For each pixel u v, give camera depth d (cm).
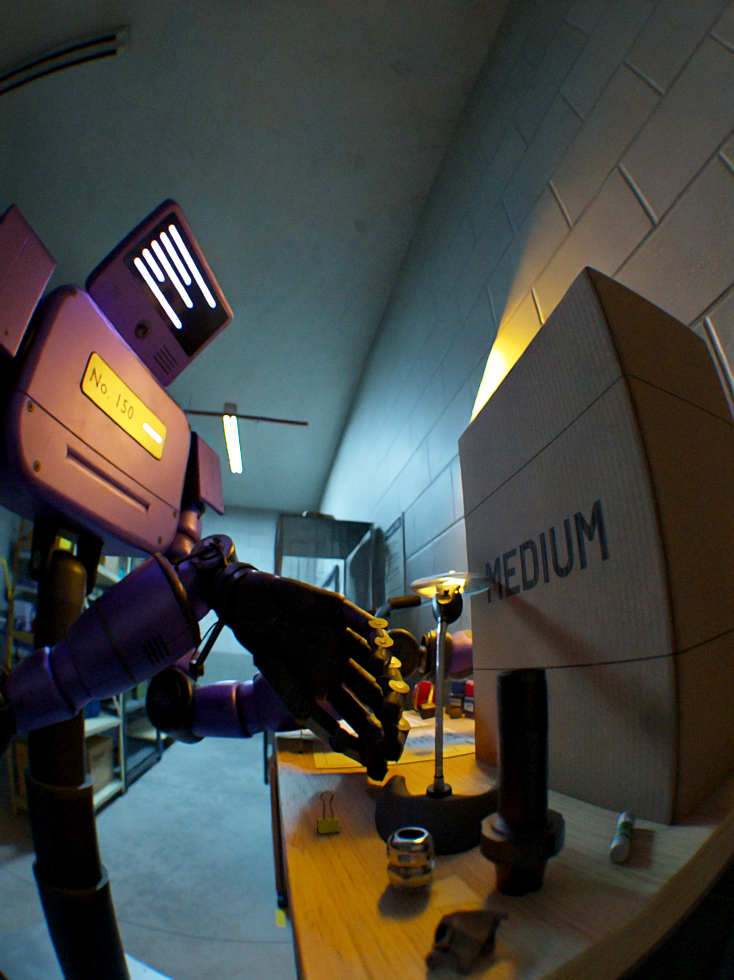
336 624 48.9
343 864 21.2
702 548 23.6
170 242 62.0
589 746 27.0
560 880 15.7
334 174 169.2
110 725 190.0
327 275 231.0
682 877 11.2
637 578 24.7
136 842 138.7
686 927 26.4
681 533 23.2
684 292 47.5
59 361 44.2
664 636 21.3
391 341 235.5
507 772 18.3
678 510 23.8
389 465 222.3
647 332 30.3
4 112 70.6
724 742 18.9
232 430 383.1
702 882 11.3
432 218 173.0
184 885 116.1
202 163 151.3
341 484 383.5
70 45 63.4
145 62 93.4
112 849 122.1
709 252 40.6
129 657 43.2
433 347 165.7
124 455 62.3
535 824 16.6
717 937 19.5
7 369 36.5
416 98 132.8
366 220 196.1
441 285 159.2
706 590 22.4
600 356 29.4
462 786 36.7
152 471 71.4
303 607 48.4
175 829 168.9
